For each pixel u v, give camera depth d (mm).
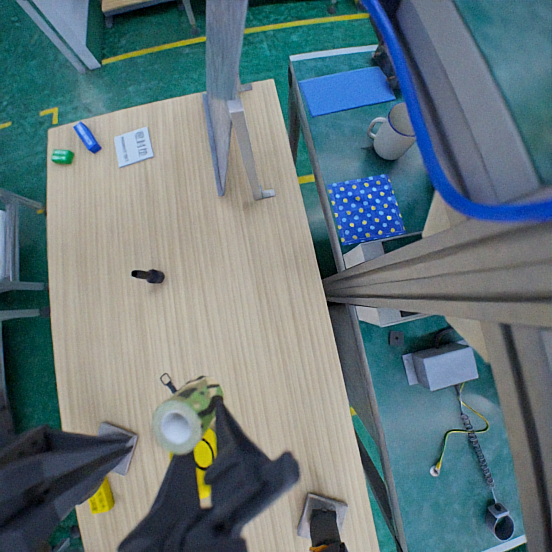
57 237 487
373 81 497
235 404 440
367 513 411
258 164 511
